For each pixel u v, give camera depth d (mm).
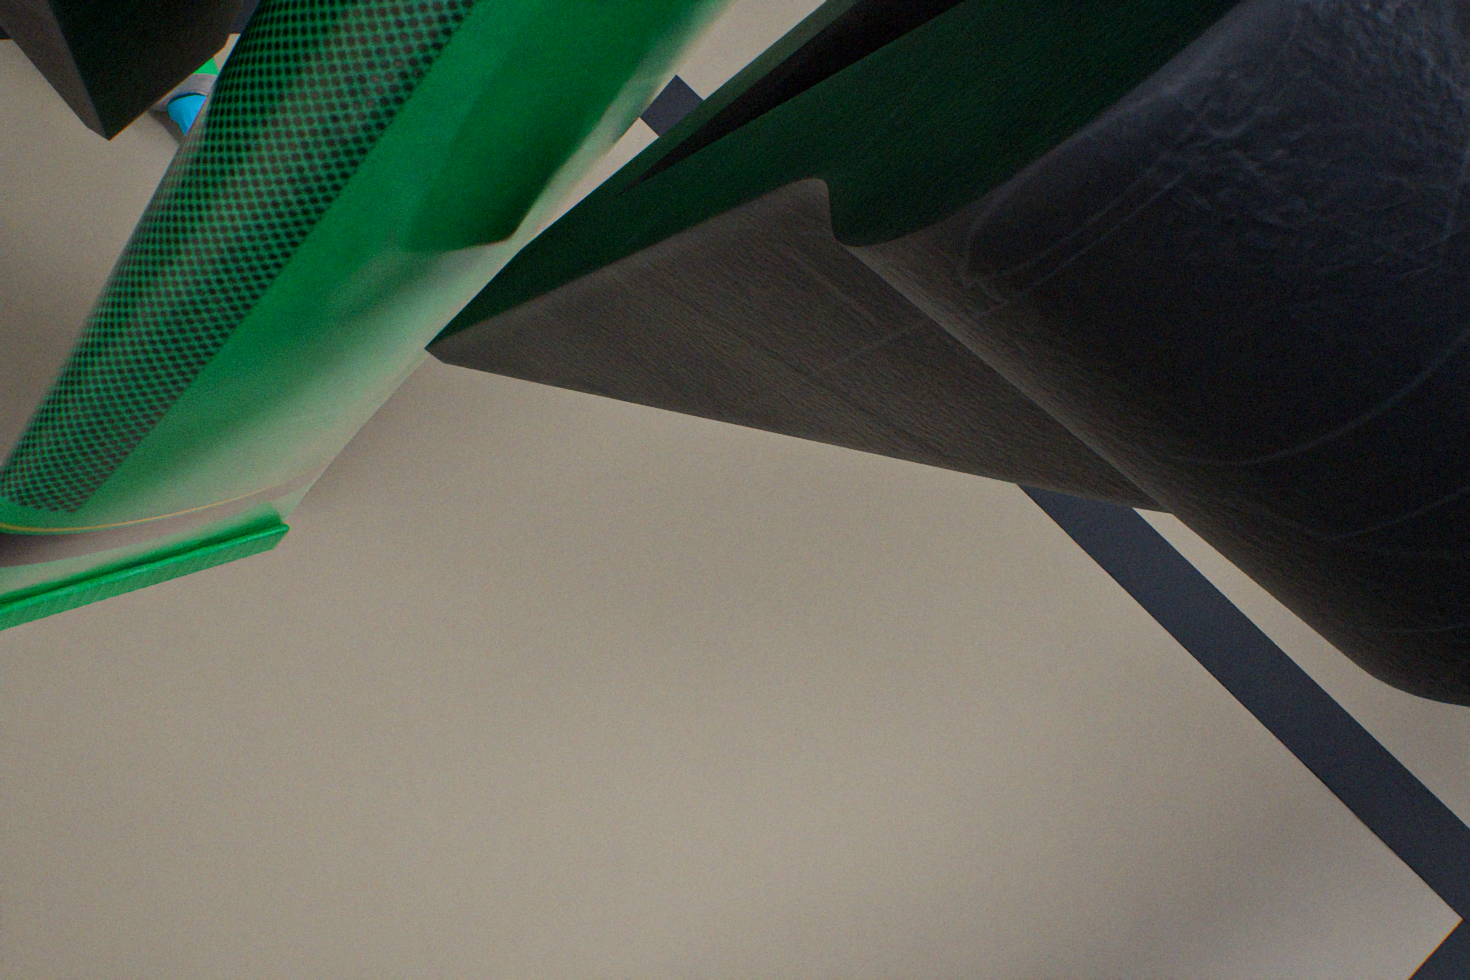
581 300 74
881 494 478
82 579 139
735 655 405
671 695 386
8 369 366
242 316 101
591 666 381
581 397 448
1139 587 502
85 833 299
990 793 411
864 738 405
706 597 415
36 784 301
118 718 318
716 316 66
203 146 96
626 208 79
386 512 386
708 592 416
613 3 84
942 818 397
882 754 404
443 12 84
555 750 360
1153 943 400
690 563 421
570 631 386
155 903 295
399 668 356
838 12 78
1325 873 447
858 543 457
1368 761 492
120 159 432
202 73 439
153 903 295
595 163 101
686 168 74
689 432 458
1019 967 375
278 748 329
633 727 374
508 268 101
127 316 104
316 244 97
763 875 361
